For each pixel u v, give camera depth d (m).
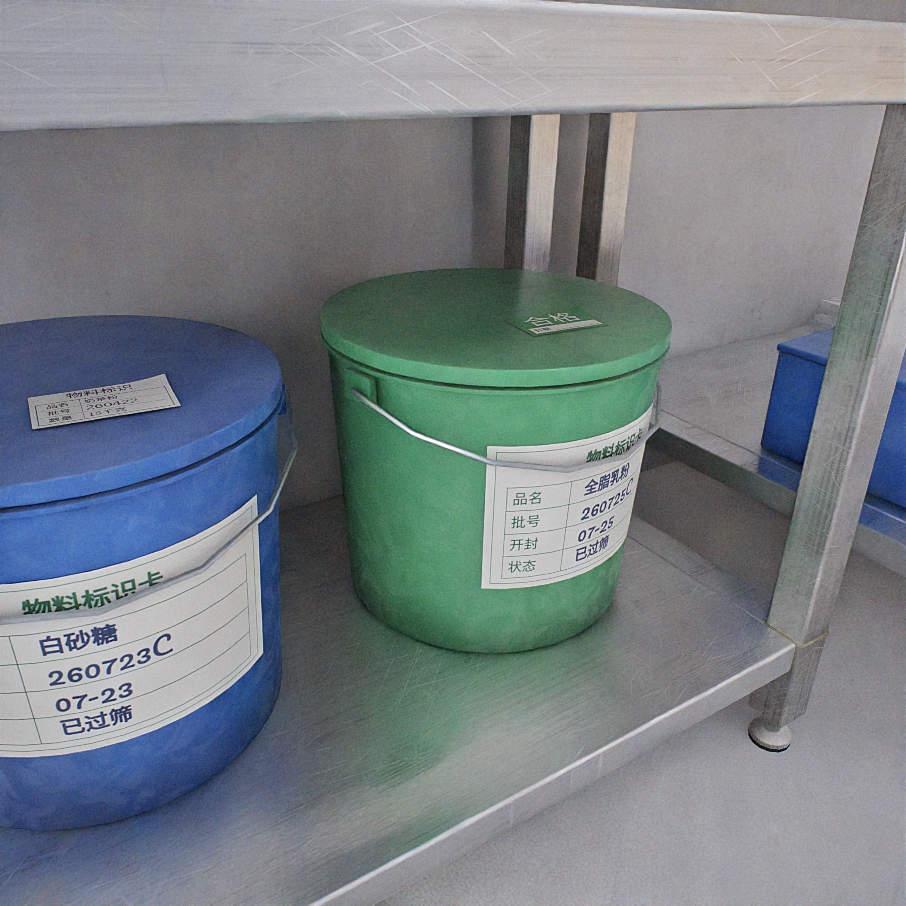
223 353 0.575
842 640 0.916
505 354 0.584
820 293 1.351
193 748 0.538
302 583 0.773
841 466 0.633
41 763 0.493
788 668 0.715
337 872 0.504
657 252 1.108
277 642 0.612
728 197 1.143
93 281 0.733
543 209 0.892
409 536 0.648
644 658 0.686
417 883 0.641
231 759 0.573
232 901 0.485
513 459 0.593
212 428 0.463
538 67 0.317
